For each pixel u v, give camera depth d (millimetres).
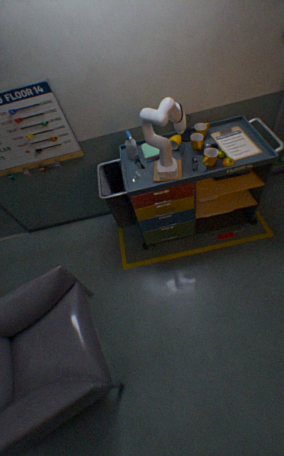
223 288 1913
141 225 1847
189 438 1415
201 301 1882
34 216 2464
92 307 2012
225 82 1649
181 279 2022
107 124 1762
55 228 2639
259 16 1370
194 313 1837
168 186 1530
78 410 1270
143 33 1347
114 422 1523
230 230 2226
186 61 1501
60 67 1417
